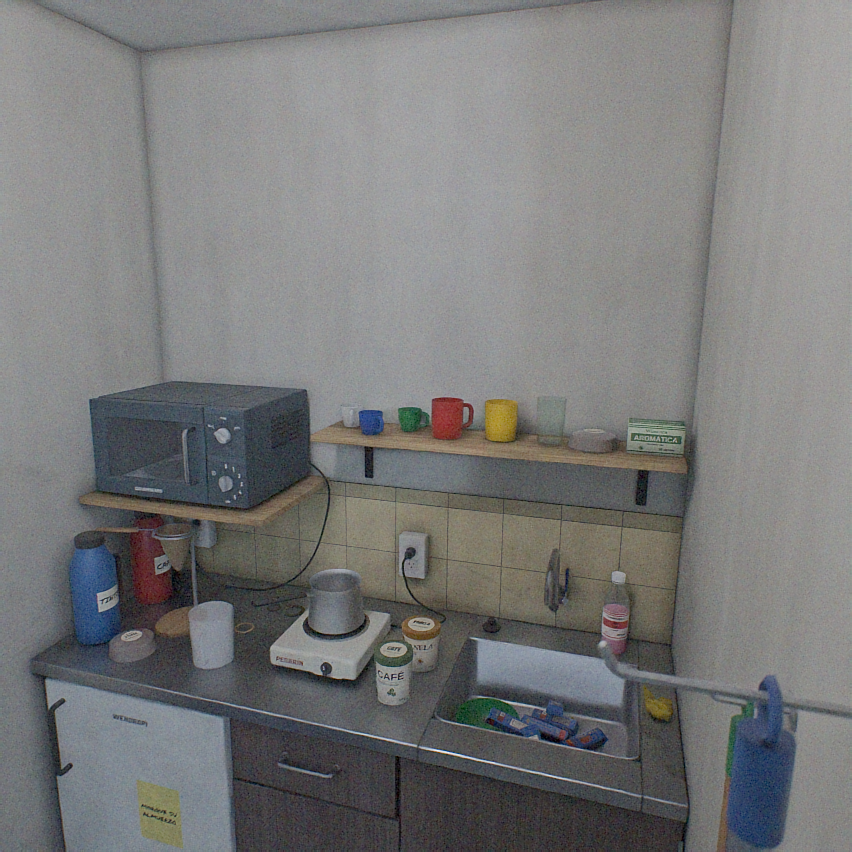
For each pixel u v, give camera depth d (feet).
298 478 5.866
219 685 4.850
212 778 4.875
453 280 5.422
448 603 5.990
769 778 1.020
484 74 5.039
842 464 1.660
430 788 4.313
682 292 4.926
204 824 4.992
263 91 5.589
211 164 5.865
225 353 6.203
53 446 5.248
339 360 5.868
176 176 5.992
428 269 5.467
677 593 5.251
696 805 3.552
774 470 2.361
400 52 5.192
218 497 5.151
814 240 2.061
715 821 2.986
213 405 5.119
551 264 5.167
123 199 5.782
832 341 1.810
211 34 5.410
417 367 5.663
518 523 5.640
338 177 5.541
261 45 5.516
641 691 4.823
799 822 1.794
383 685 4.612
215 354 6.238
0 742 4.969
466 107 5.126
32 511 5.100
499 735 4.340
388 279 5.586
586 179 4.970
